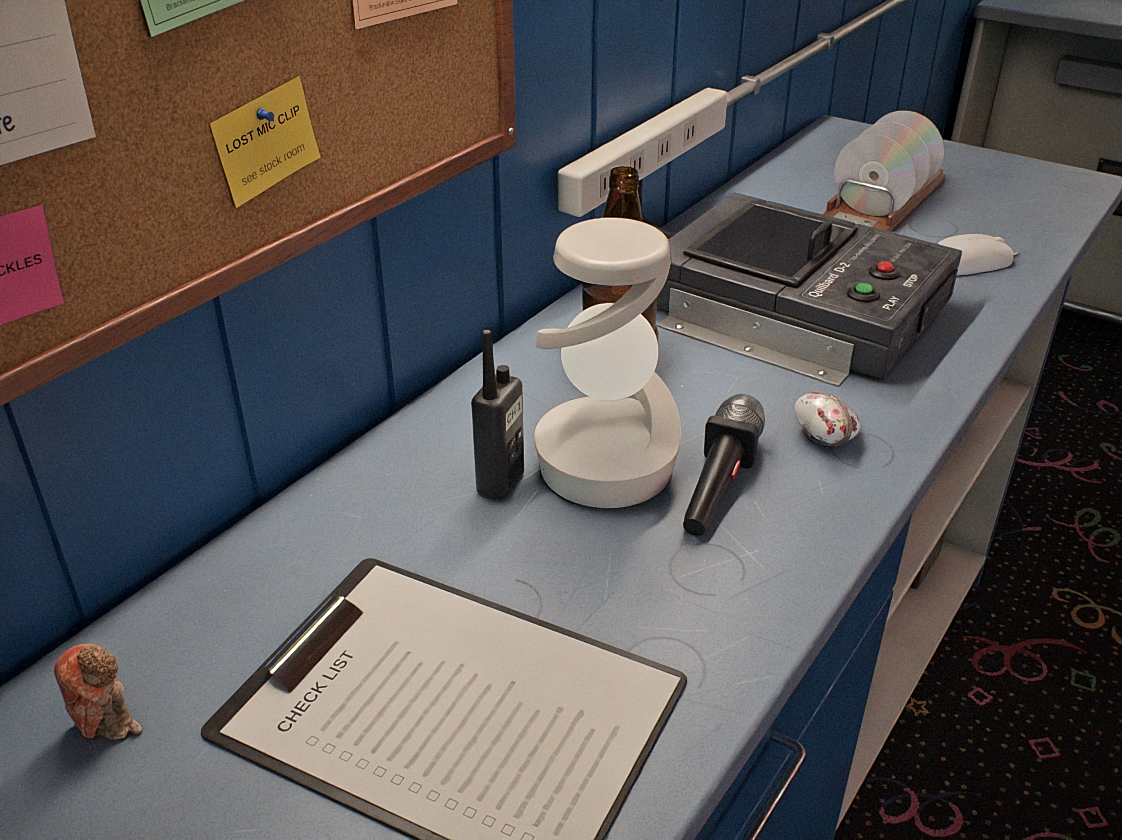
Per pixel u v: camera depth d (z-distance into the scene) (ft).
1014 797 6.049
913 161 5.183
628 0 4.426
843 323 4.044
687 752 2.716
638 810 2.580
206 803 2.597
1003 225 5.228
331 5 3.027
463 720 2.779
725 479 3.475
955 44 8.498
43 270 2.562
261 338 3.347
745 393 4.039
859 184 5.186
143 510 3.182
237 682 2.904
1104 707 6.566
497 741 2.725
